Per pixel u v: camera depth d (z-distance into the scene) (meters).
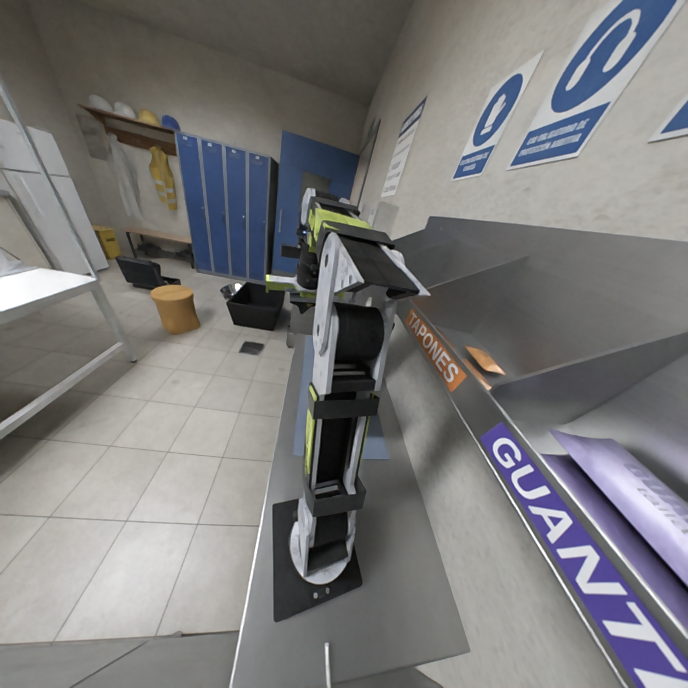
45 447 0.908
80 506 0.788
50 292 0.876
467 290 0.305
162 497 0.896
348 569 0.285
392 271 0.144
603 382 0.156
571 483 0.118
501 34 0.369
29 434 0.928
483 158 0.382
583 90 0.223
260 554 0.285
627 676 0.066
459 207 0.443
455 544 0.312
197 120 2.264
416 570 0.311
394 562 0.314
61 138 2.099
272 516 0.317
